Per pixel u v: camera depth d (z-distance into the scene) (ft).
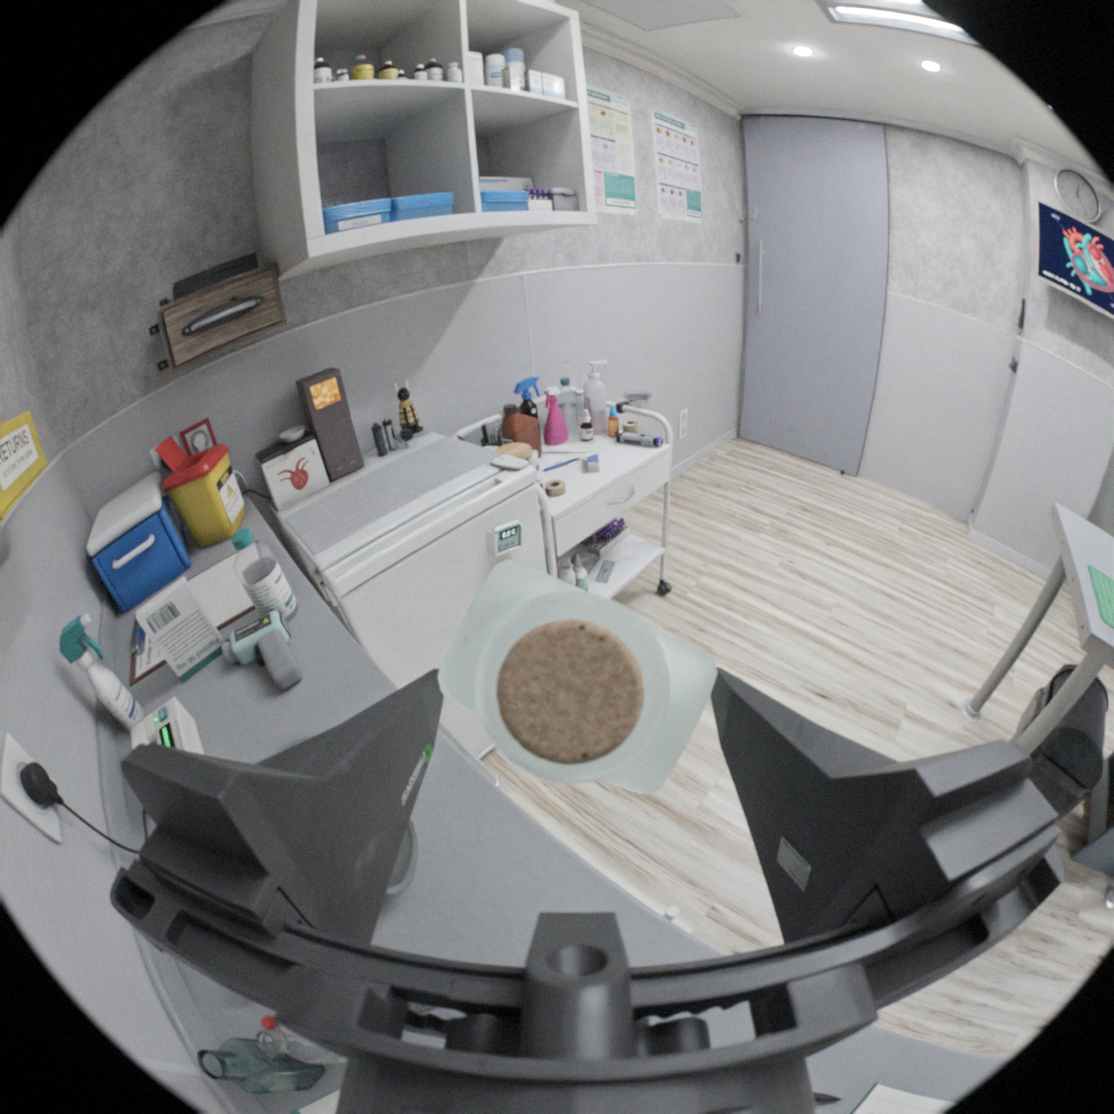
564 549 4.231
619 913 0.957
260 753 1.350
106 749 1.128
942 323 5.710
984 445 6.195
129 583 2.004
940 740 3.869
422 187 2.755
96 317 1.638
